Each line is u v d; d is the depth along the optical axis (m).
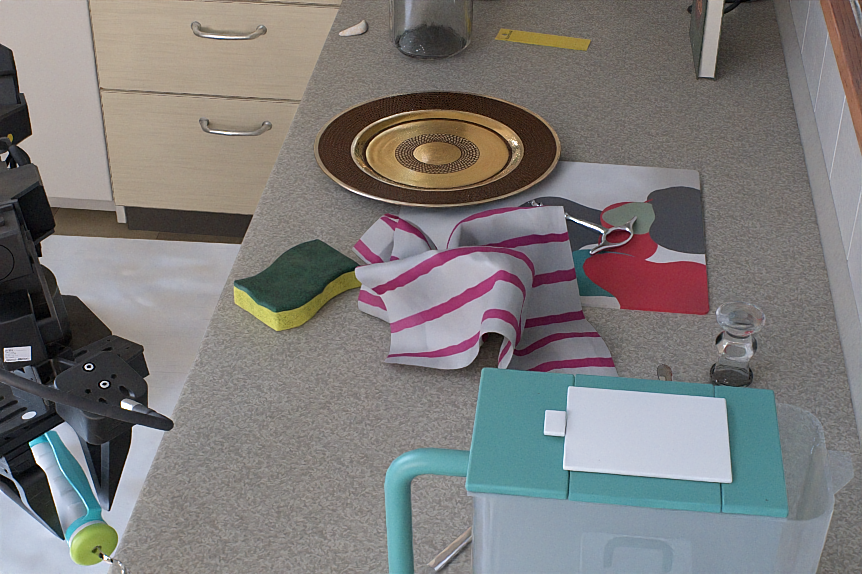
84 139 2.954
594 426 0.822
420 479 1.165
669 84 1.750
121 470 1.028
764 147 1.623
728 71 1.781
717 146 1.624
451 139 1.621
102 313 1.608
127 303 1.624
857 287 1.325
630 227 1.461
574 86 1.743
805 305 1.370
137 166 2.971
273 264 1.372
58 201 3.175
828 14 1.125
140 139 2.934
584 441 0.811
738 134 1.648
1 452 0.951
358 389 1.260
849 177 1.401
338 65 1.784
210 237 3.126
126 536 1.108
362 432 1.213
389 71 1.771
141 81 2.858
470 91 1.729
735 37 1.864
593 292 1.379
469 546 1.104
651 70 1.781
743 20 1.908
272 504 1.140
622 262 1.422
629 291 1.381
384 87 1.736
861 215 1.330
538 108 1.695
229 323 1.338
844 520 1.130
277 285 1.345
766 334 1.332
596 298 1.371
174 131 2.914
